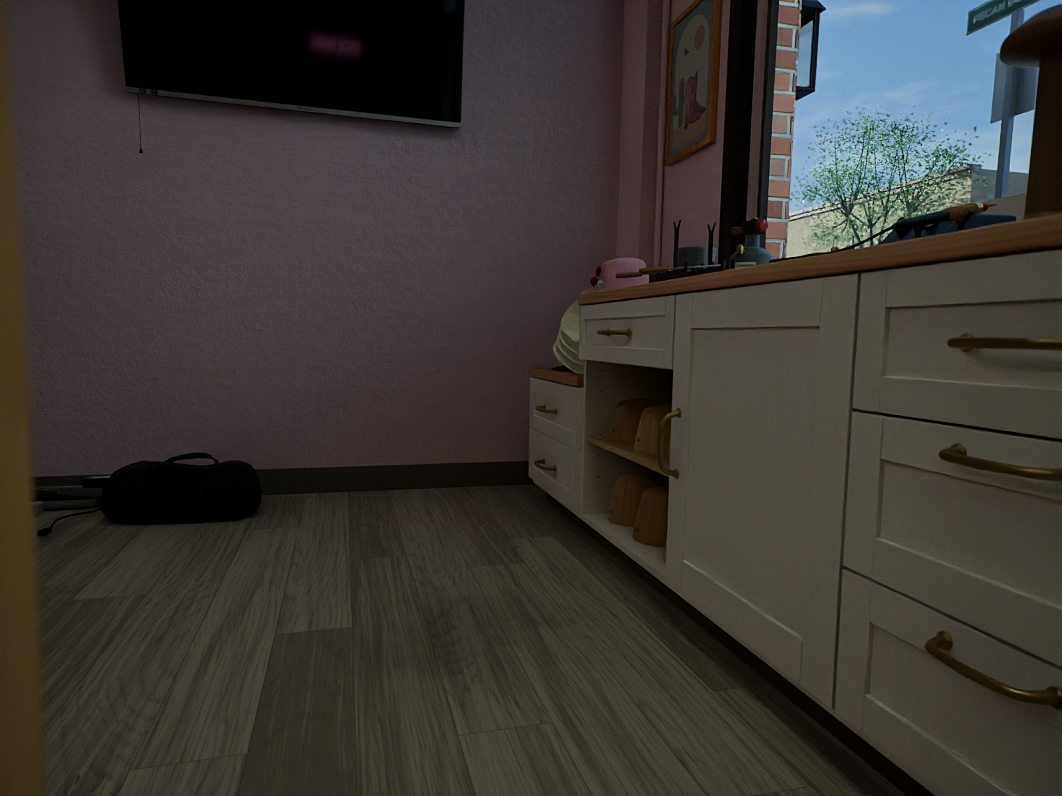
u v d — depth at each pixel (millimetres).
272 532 2119
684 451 1400
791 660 1073
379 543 2026
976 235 754
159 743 1033
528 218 2767
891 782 972
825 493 993
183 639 1378
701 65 2319
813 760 1020
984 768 764
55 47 2294
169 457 2501
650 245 2675
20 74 2277
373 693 1182
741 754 1030
